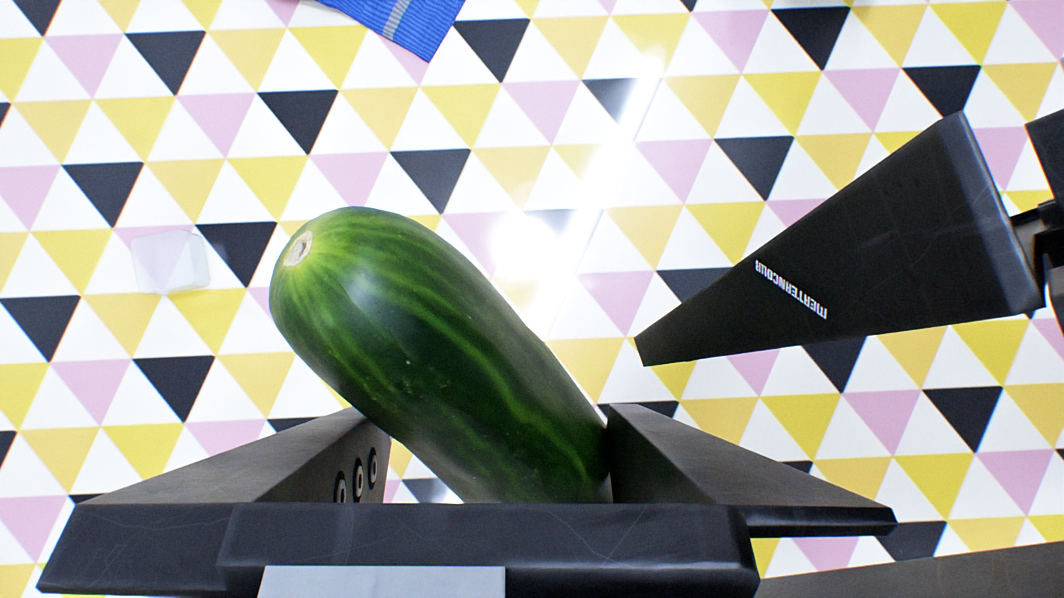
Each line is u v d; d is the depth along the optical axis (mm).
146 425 415
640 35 428
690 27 428
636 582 76
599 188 424
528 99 425
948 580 136
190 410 416
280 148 422
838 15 430
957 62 429
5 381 415
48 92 422
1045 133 83
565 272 422
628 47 427
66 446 414
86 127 421
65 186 420
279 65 424
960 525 419
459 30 426
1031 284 69
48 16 423
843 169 426
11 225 419
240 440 416
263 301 419
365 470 150
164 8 424
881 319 87
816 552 418
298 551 75
